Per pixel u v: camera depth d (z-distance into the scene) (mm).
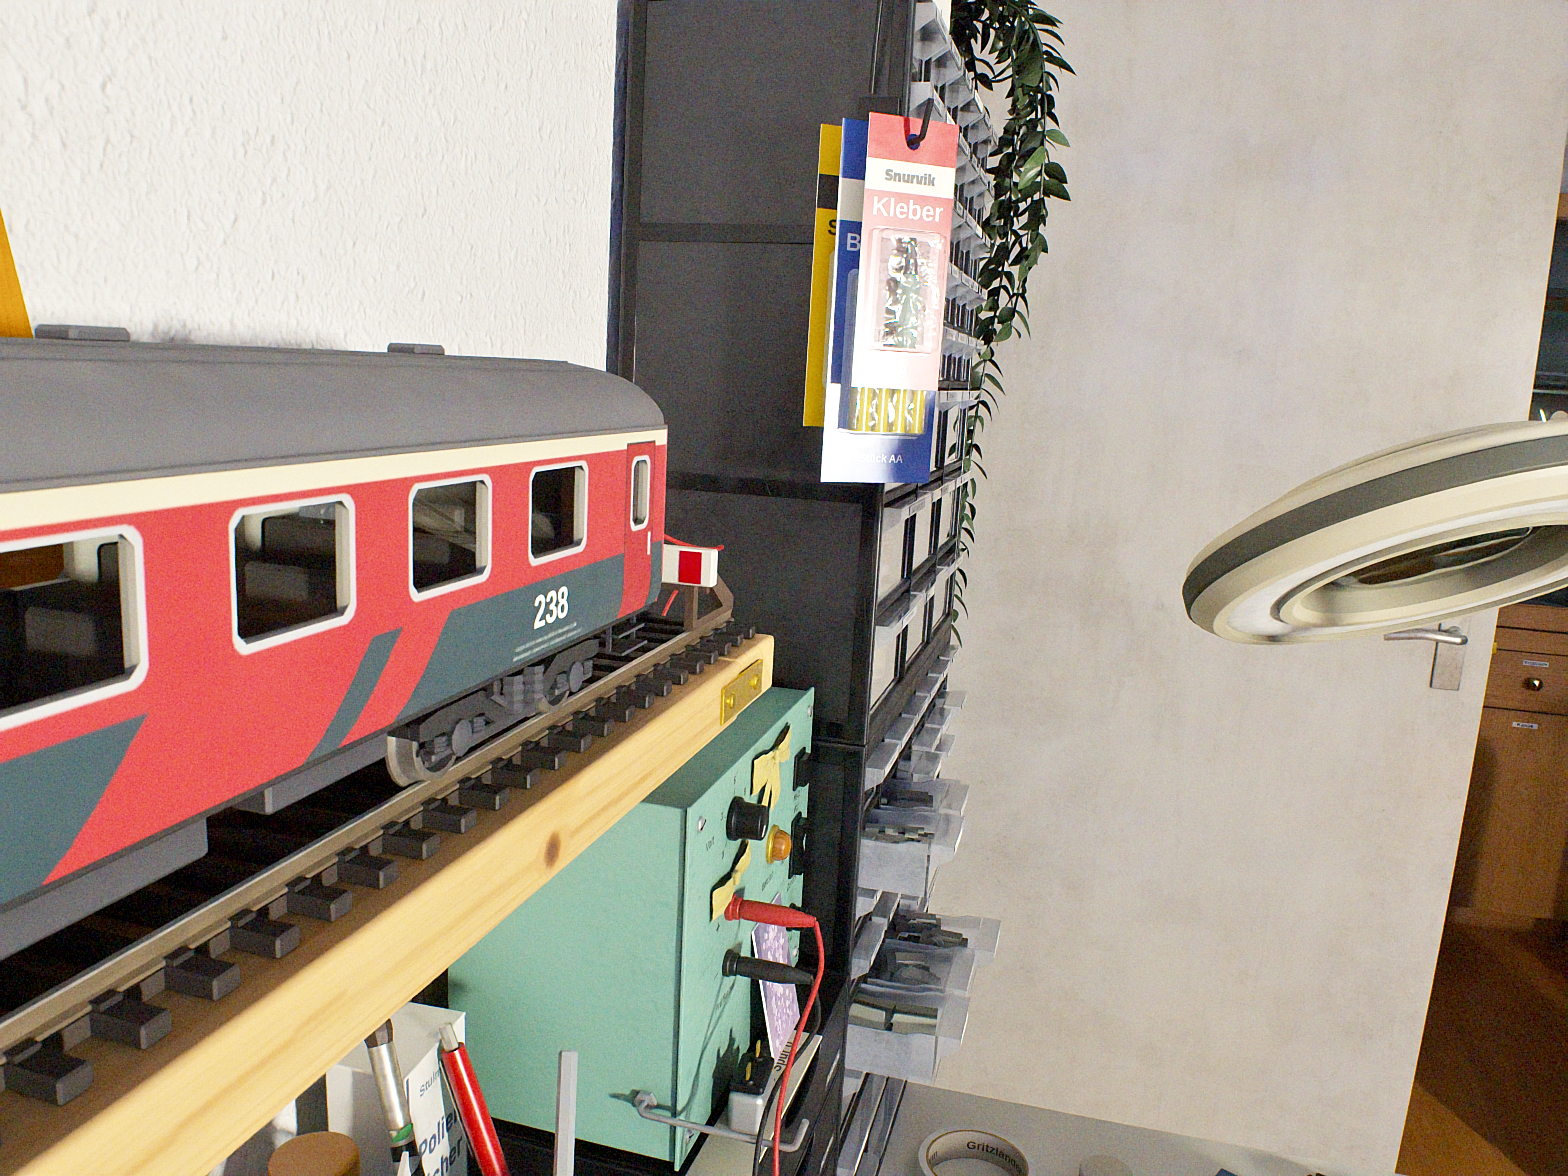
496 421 243
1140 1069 2016
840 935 679
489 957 500
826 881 677
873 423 587
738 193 626
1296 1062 1946
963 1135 930
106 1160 150
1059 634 1927
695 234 635
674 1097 486
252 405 176
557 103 582
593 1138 501
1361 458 469
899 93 594
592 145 624
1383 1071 1913
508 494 250
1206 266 1778
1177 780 1918
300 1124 458
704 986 500
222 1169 414
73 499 142
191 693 165
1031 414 1879
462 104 500
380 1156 431
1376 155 1694
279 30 387
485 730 276
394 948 215
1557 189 1642
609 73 635
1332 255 1732
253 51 376
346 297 438
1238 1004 1955
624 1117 495
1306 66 1697
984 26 935
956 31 944
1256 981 1941
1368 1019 1905
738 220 628
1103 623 1906
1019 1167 904
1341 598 563
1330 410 1769
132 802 156
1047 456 1884
